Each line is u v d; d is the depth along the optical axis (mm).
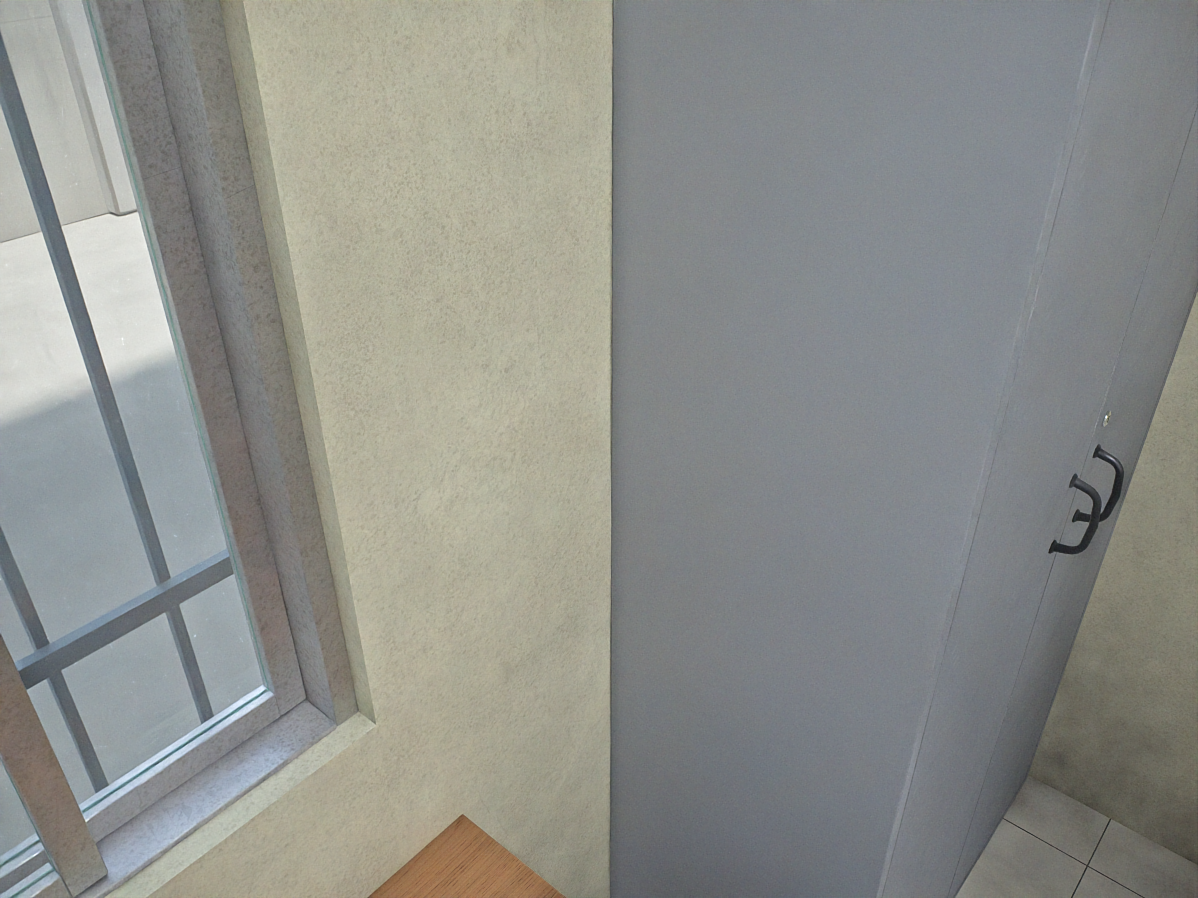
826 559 1094
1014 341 847
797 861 1362
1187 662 1883
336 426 896
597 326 1145
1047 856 2074
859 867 1280
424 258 906
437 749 1201
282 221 781
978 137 795
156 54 742
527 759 1378
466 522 1088
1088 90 754
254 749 1058
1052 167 768
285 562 991
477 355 1006
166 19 712
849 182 886
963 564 992
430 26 820
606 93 1015
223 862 985
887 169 857
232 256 796
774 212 950
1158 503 1791
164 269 808
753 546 1160
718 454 1135
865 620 1094
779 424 1057
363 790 1117
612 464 1266
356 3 761
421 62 826
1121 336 1205
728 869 1484
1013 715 1665
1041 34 734
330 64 762
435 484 1027
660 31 949
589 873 1678
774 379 1036
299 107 755
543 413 1125
